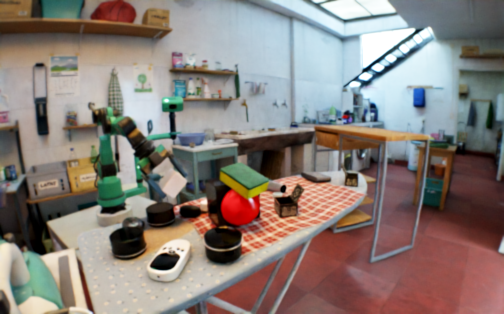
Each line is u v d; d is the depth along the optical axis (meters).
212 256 0.449
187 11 2.461
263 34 3.293
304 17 3.608
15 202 1.190
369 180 2.283
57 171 1.486
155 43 2.290
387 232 2.163
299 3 3.408
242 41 3.061
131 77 2.182
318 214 0.672
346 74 4.782
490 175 3.811
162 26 2.040
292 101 3.884
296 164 3.746
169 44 2.399
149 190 2.358
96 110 0.563
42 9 1.326
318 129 2.417
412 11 2.889
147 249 0.490
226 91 3.005
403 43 3.842
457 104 3.881
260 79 3.368
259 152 3.546
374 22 3.965
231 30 2.914
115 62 2.049
